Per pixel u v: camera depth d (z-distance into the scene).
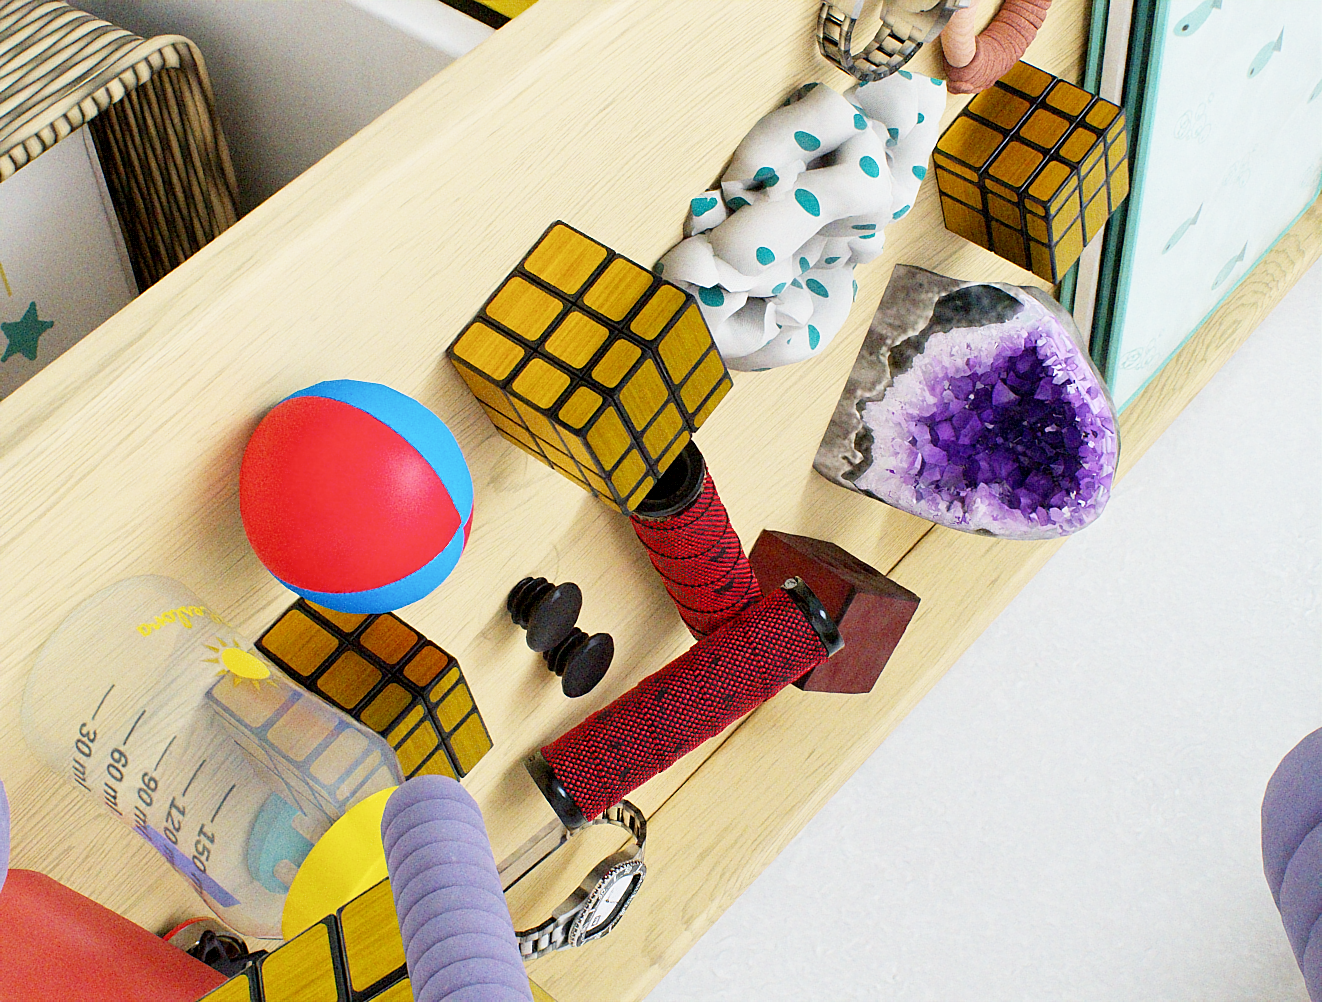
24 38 0.739
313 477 0.573
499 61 0.629
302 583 0.586
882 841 0.982
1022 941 0.944
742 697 0.828
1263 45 0.978
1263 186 1.076
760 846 0.950
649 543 0.791
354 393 0.586
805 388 0.875
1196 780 0.992
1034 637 1.050
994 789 0.996
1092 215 0.871
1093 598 1.063
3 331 0.782
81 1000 0.558
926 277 0.879
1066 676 1.034
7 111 0.711
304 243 0.587
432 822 0.337
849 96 0.777
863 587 0.895
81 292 0.804
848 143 0.736
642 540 0.797
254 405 0.602
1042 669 1.038
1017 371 0.882
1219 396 1.144
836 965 0.943
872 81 0.745
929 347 0.883
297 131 0.769
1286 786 0.135
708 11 0.683
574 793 0.818
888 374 0.893
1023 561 1.043
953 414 0.906
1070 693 1.028
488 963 0.305
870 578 0.930
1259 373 1.153
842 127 0.731
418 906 0.320
